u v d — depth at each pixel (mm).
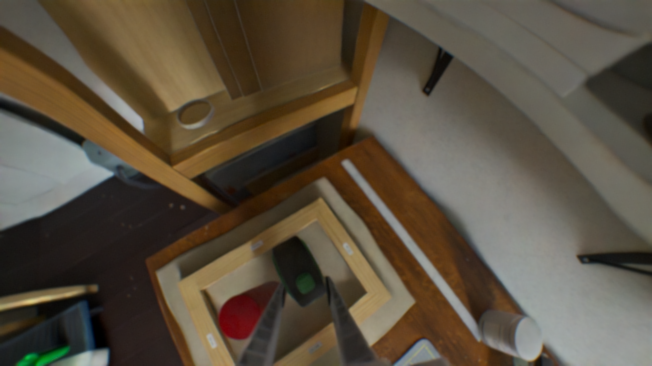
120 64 255
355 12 422
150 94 329
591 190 211
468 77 302
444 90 354
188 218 1251
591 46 70
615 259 207
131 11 213
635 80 140
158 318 962
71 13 179
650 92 133
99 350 756
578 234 248
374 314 384
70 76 154
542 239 313
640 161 76
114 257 1066
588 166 88
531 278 368
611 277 221
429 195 560
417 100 423
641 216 75
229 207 579
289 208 469
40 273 938
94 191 1238
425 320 385
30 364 635
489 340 343
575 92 100
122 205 1226
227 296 371
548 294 339
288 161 860
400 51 388
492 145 327
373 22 328
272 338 106
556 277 310
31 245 999
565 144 95
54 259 985
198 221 1251
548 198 276
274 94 434
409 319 385
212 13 262
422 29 138
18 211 976
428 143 463
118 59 248
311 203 462
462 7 112
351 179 522
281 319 364
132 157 257
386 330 371
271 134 433
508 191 340
